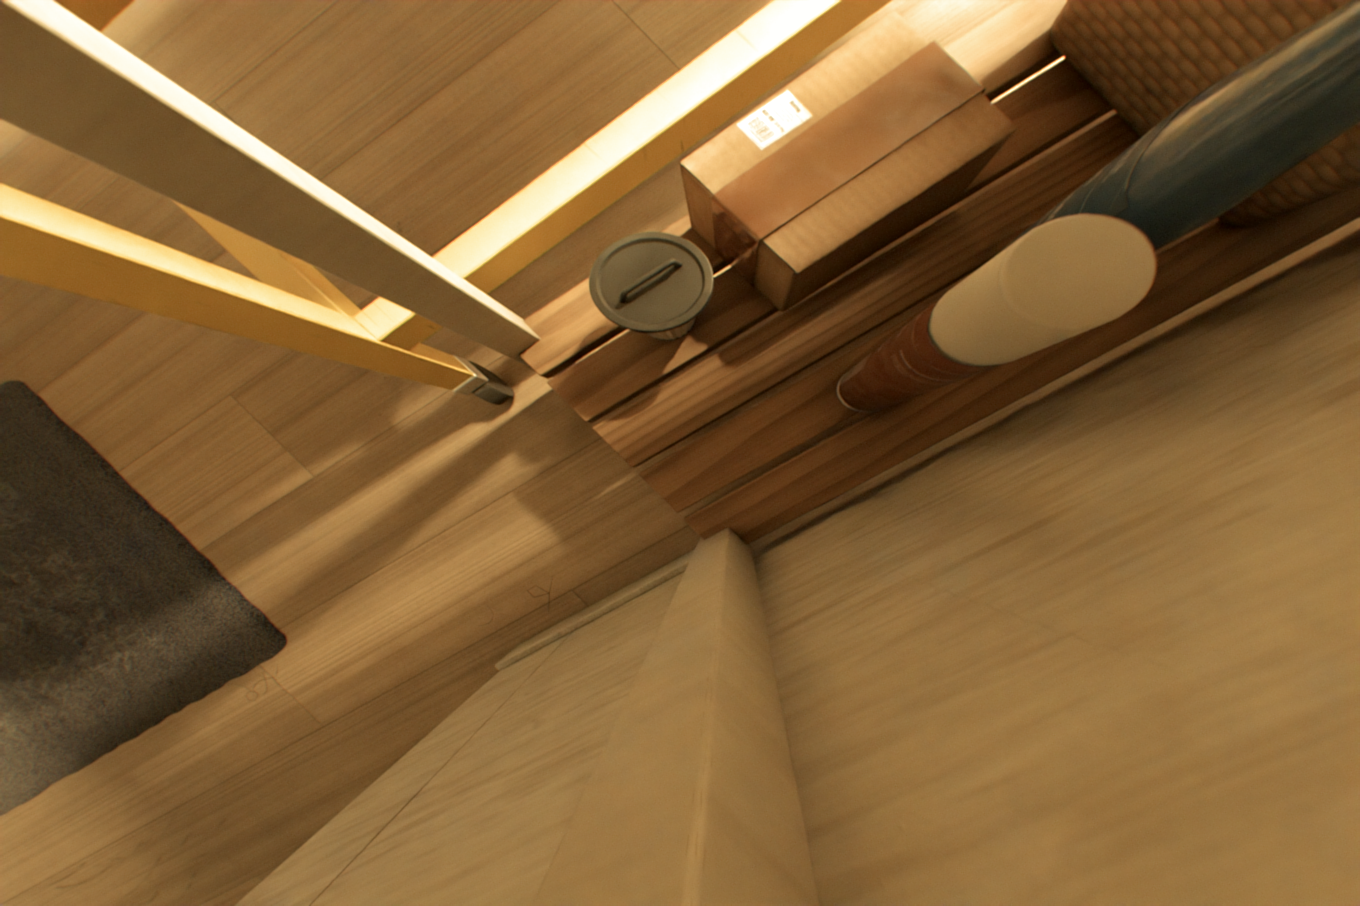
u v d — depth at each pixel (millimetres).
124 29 510
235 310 231
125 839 633
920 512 243
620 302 263
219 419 552
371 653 570
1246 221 282
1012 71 295
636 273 260
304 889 203
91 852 640
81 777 627
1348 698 64
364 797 297
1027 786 77
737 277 323
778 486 336
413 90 491
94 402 563
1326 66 129
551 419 518
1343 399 134
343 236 176
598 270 260
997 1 437
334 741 588
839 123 242
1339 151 229
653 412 338
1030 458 231
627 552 528
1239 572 95
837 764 104
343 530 554
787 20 270
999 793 78
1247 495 116
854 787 95
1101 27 263
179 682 593
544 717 254
